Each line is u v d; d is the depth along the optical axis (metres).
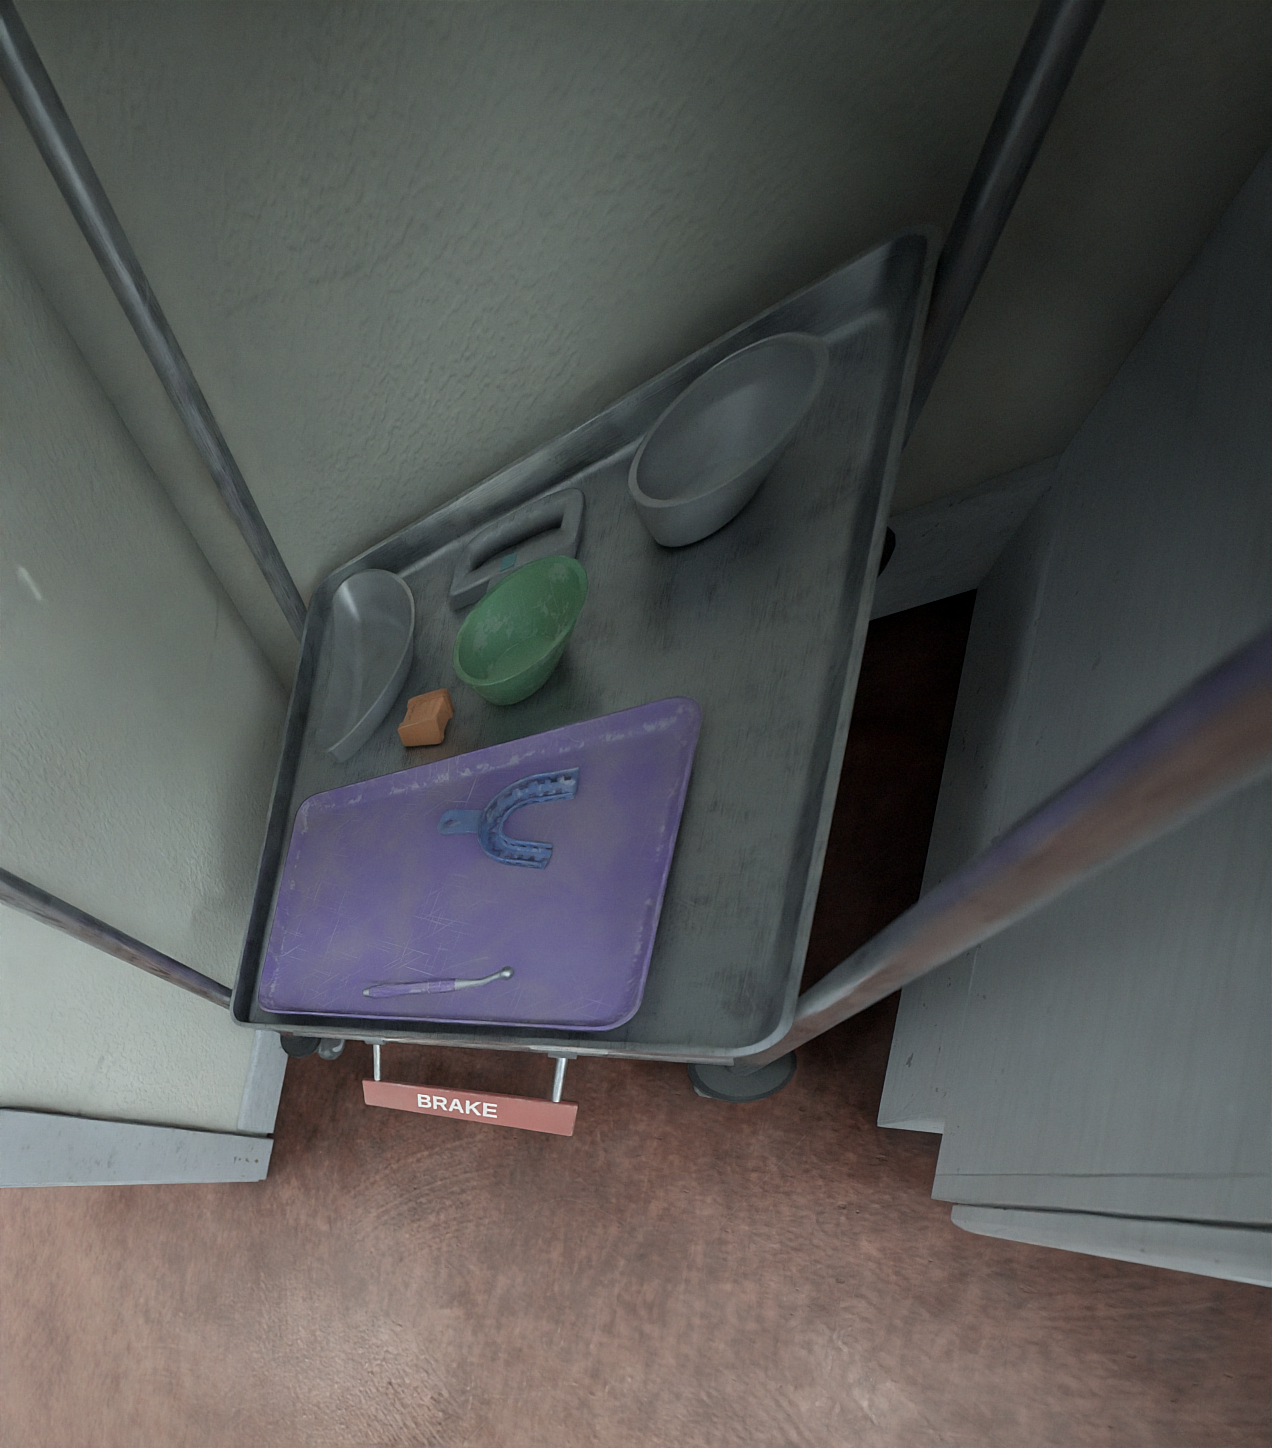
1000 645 0.387
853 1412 0.419
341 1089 0.753
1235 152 0.255
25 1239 1.245
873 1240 0.424
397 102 0.283
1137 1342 0.347
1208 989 0.208
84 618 0.440
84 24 0.278
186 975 0.454
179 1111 0.643
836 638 0.290
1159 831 0.112
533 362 0.365
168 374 0.356
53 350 0.387
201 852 0.603
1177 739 0.097
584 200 0.301
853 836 0.460
